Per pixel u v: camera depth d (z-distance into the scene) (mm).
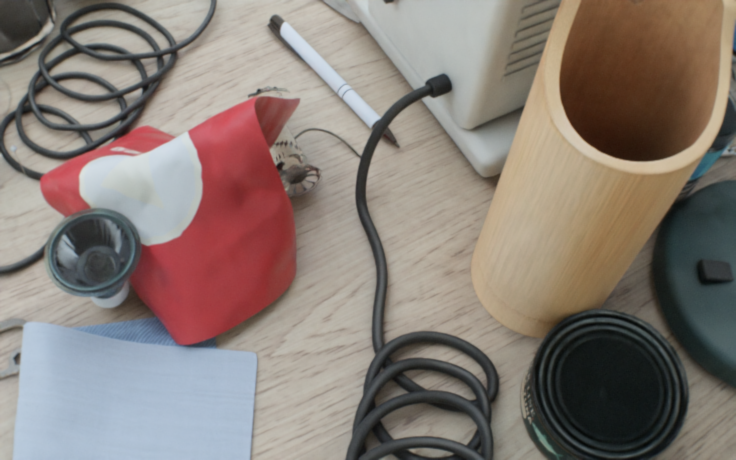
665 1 322
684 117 347
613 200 324
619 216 333
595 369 403
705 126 320
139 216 399
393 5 485
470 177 494
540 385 395
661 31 335
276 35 538
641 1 327
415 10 463
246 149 383
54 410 382
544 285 394
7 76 512
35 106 490
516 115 484
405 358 431
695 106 336
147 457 389
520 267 395
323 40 545
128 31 538
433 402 413
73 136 490
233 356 422
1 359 411
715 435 418
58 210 425
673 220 467
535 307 414
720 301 436
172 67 524
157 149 389
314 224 469
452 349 435
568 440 381
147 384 409
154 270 406
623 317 417
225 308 416
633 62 356
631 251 368
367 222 464
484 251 426
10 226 453
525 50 425
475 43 420
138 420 398
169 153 385
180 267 401
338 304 444
